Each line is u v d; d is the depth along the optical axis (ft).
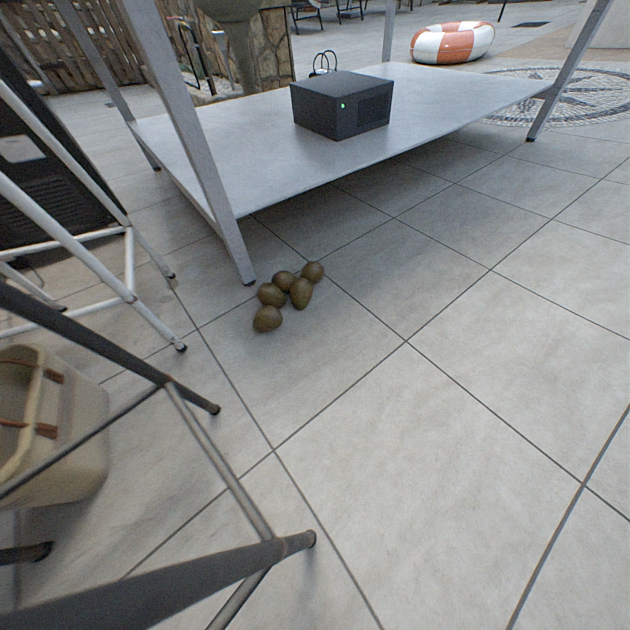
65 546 1.680
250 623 1.434
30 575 1.616
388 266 3.111
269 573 1.538
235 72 7.483
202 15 7.361
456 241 3.341
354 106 3.376
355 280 2.993
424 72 5.623
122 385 2.323
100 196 2.274
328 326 2.616
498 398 2.094
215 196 2.169
